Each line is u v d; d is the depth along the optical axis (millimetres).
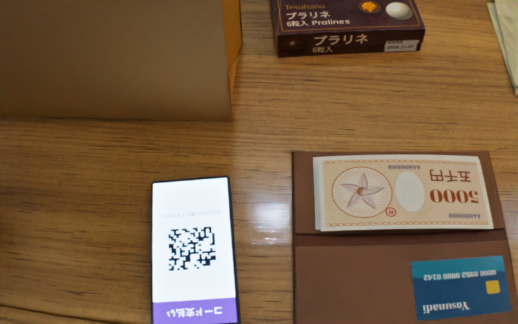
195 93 557
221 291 471
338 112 591
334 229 497
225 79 539
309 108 595
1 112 599
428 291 465
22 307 471
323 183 526
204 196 526
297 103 599
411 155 545
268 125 583
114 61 528
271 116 590
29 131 588
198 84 546
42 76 550
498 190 529
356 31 613
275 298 475
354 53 640
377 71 624
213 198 525
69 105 583
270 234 511
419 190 517
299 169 544
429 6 690
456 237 497
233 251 494
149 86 553
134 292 480
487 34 659
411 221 498
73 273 491
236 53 637
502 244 488
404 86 610
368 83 614
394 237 500
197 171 553
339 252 492
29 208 531
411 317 453
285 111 593
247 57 641
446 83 612
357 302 464
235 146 569
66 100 577
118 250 504
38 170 558
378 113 589
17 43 514
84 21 490
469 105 593
